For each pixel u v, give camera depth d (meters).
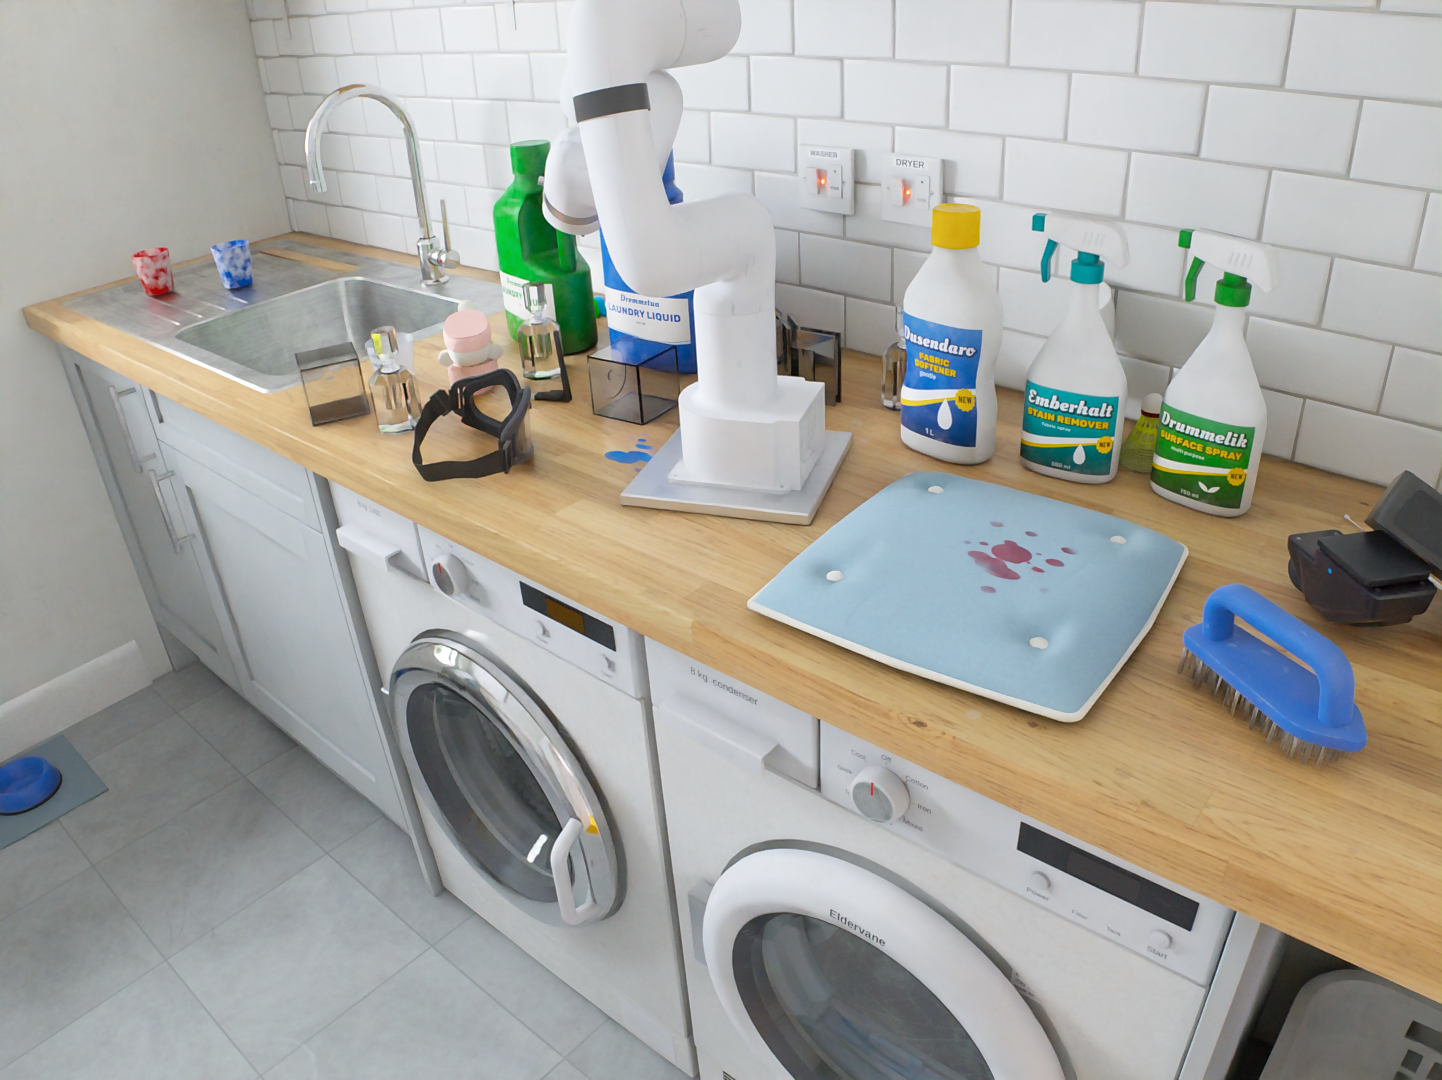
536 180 1.405
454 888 1.769
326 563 1.480
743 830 1.093
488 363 1.354
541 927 1.578
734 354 1.033
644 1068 1.506
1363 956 0.604
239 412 1.370
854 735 0.826
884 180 1.291
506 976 1.655
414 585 1.357
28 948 1.693
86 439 2.105
